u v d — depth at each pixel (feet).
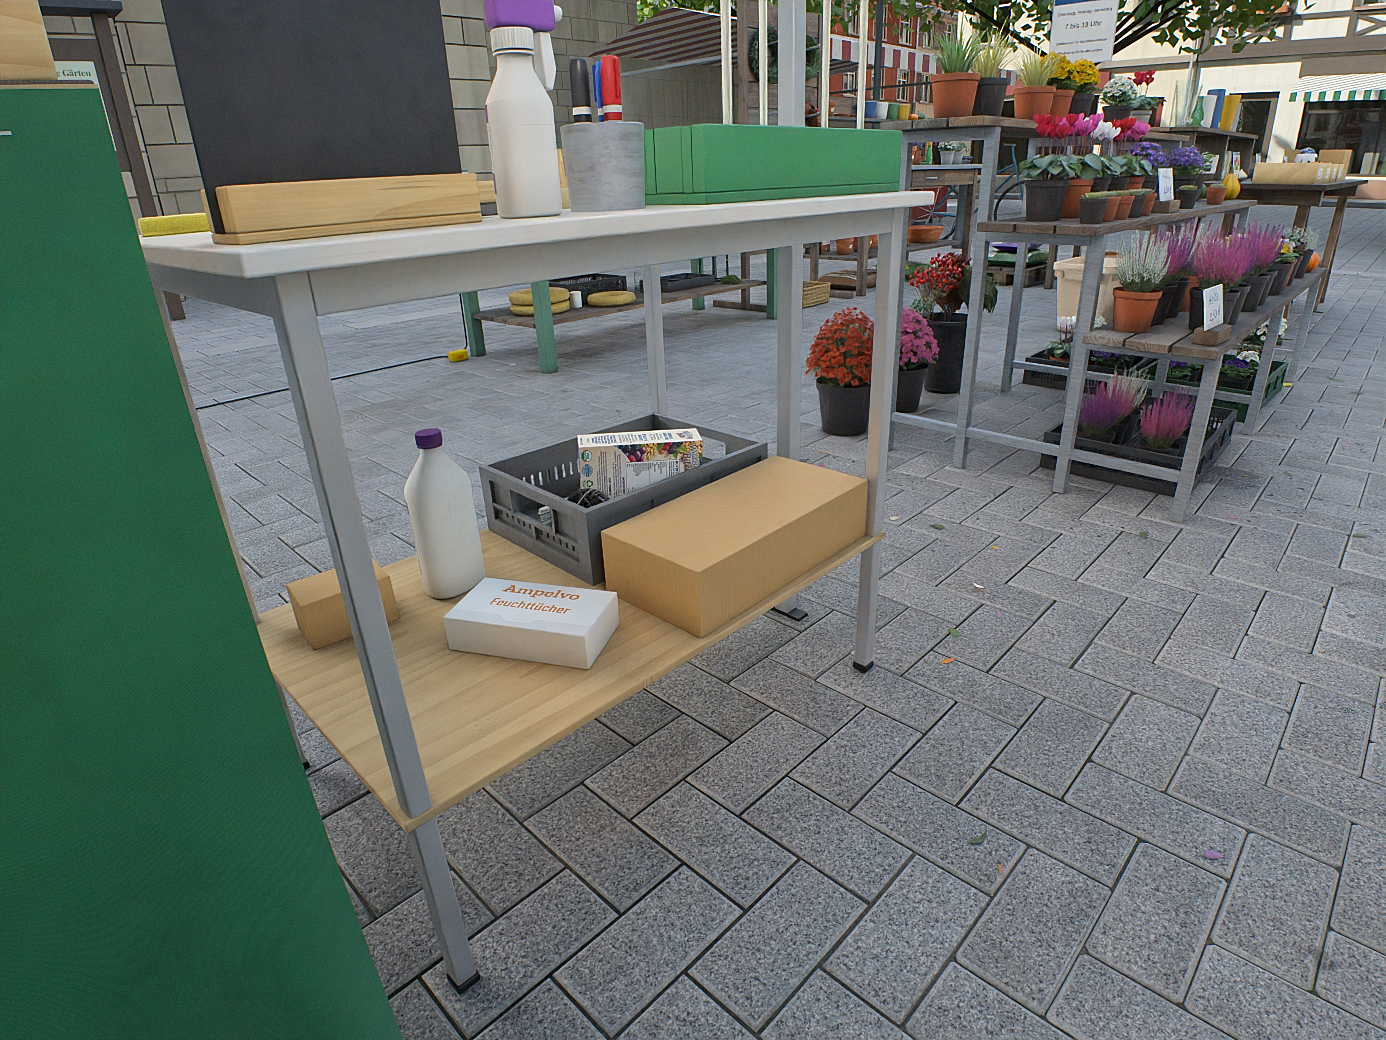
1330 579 5.200
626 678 3.028
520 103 2.097
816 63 15.623
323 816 3.587
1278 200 10.822
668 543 3.383
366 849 3.385
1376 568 5.315
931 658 4.576
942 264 9.207
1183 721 3.948
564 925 3.007
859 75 3.194
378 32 1.898
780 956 2.851
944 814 3.459
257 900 1.365
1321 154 13.638
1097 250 5.919
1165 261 5.985
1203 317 5.868
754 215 2.624
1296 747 3.716
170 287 2.466
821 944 2.890
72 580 1.057
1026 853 3.240
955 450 7.376
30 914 1.123
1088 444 6.975
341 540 1.980
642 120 35.071
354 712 2.881
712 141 2.589
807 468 4.164
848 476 4.035
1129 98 9.117
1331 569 5.330
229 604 1.235
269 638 3.381
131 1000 1.277
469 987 2.760
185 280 2.296
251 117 1.750
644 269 4.691
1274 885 2.997
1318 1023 2.473
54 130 0.921
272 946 1.398
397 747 2.273
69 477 1.026
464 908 3.089
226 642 1.243
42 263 0.948
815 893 3.103
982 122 5.957
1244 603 4.980
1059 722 3.995
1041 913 2.958
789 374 4.395
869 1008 2.651
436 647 3.275
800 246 4.148
